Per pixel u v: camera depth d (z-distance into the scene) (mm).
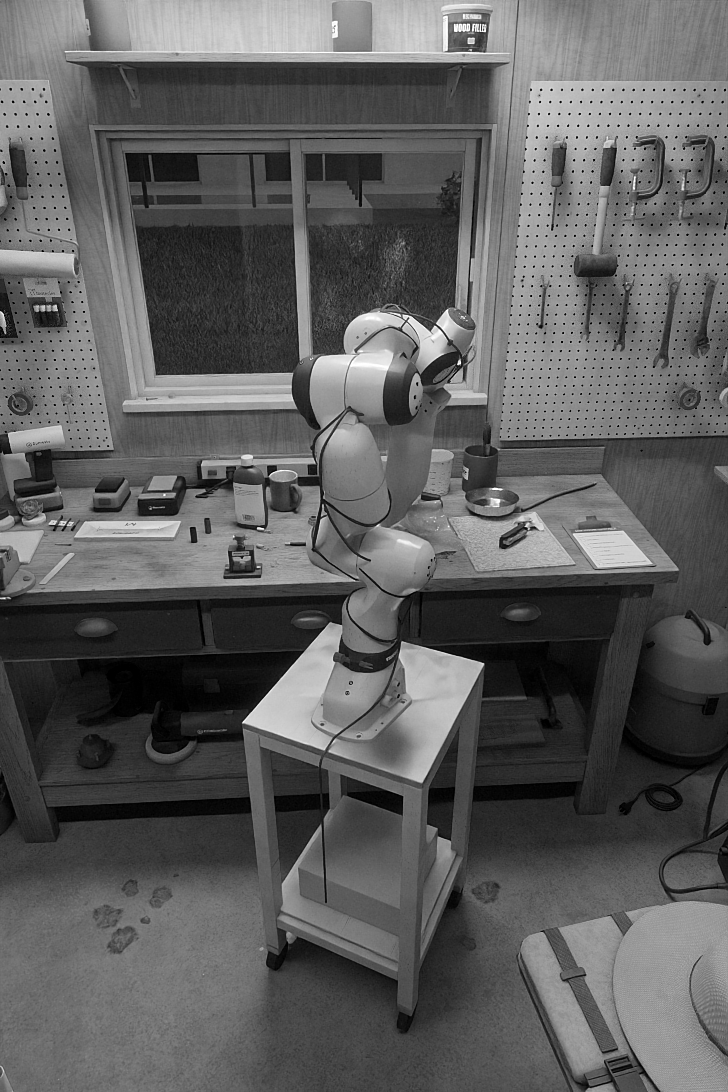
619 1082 1038
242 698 2316
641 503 2423
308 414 1236
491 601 1885
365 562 1372
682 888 2087
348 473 1211
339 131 1889
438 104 1849
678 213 1983
